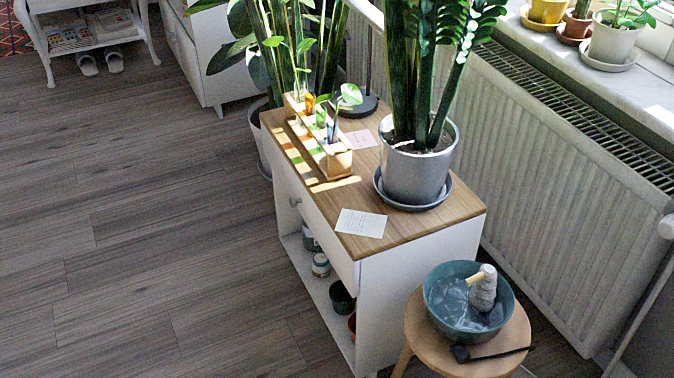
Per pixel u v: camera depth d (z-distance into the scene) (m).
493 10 1.037
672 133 1.087
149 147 2.471
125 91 2.812
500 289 1.262
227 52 1.895
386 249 1.239
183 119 2.630
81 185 2.285
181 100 2.750
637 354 1.540
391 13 1.028
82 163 2.390
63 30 2.928
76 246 2.037
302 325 1.784
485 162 1.707
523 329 1.243
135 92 2.805
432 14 0.996
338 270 1.340
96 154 2.435
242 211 2.170
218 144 2.486
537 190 1.516
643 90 1.189
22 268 1.961
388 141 1.263
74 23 2.988
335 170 1.366
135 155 2.430
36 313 1.820
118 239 2.062
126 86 2.847
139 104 2.725
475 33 1.054
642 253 1.254
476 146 1.717
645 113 1.132
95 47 2.858
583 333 1.522
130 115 2.655
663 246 1.281
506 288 1.241
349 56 2.377
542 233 1.558
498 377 1.169
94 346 1.729
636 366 1.556
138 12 3.489
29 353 1.711
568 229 1.449
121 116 2.649
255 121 2.180
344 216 1.291
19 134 2.545
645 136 1.312
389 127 1.306
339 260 1.309
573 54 1.305
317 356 1.702
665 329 1.425
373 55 2.173
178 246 2.036
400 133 1.273
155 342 1.739
